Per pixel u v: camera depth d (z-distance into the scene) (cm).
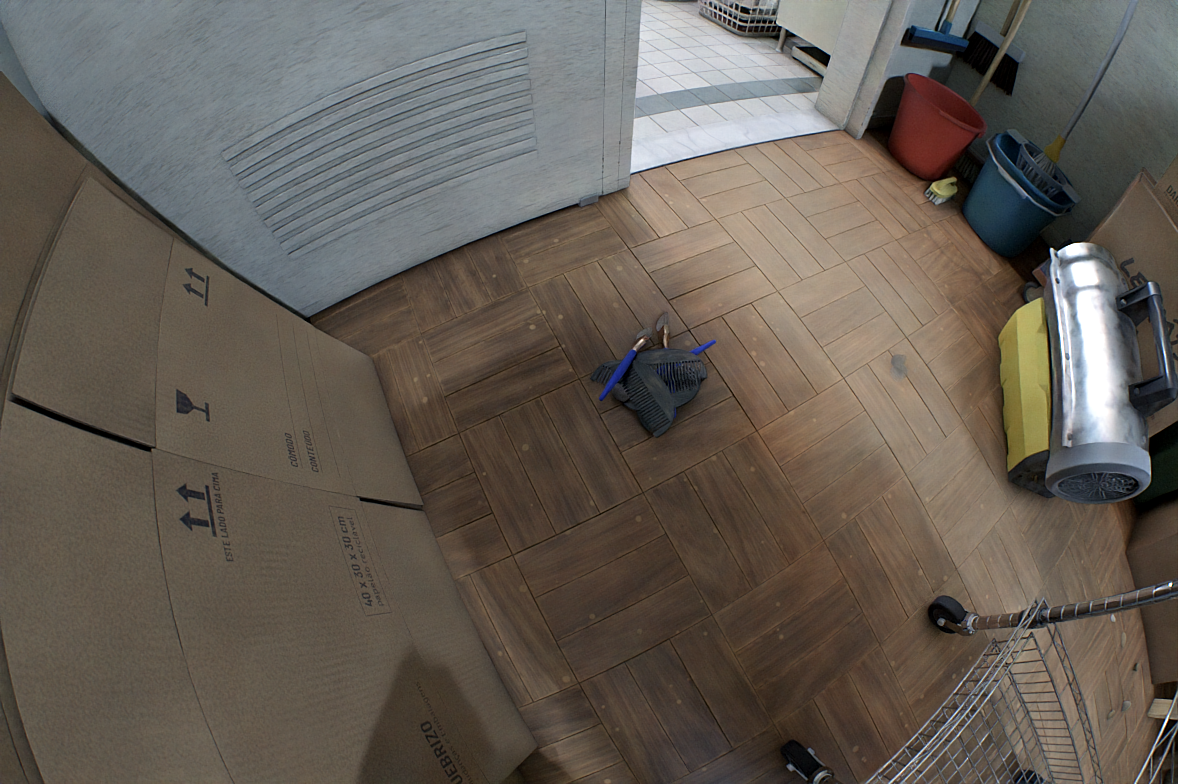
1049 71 64.4
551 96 67.2
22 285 15.5
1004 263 91.7
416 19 45.4
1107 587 51.8
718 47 134.8
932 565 60.7
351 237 72.2
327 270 75.1
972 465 68.0
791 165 102.1
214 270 44.2
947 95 92.1
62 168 20.2
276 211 59.2
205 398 35.2
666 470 69.5
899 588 59.6
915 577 60.1
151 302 31.6
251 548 32.2
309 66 43.3
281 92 44.0
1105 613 23.1
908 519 64.6
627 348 78.6
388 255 80.3
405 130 60.5
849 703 52.2
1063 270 54.6
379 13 42.0
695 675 56.2
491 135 69.1
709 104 114.0
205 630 22.7
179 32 27.2
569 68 63.5
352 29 42.1
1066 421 48.0
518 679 56.2
